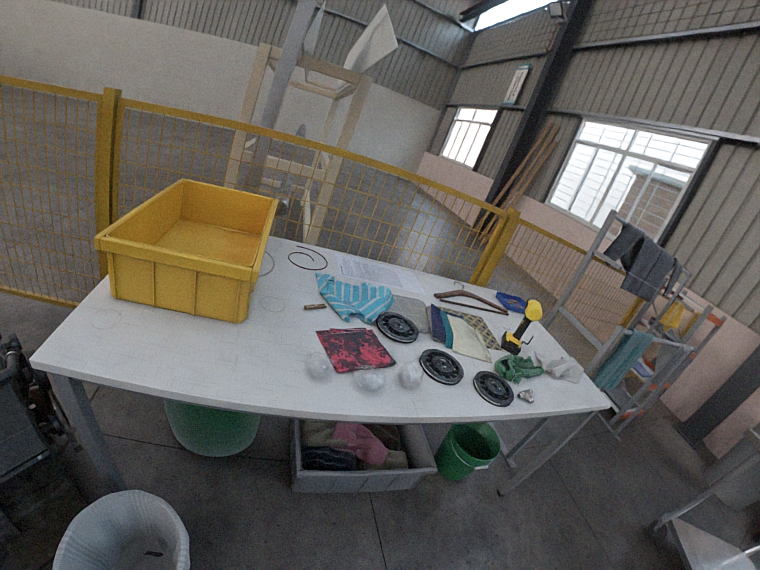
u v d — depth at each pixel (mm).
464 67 10109
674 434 2431
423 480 1342
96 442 571
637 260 1483
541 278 5622
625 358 1335
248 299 727
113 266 571
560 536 1199
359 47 2341
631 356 1321
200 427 914
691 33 2917
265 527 920
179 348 590
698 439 2304
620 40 4080
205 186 1037
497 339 1166
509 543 1124
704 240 2963
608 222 1311
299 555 873
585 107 5067
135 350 531
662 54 3485
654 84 3658
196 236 1010
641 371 2212
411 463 1346
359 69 1890
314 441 1232
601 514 1367
